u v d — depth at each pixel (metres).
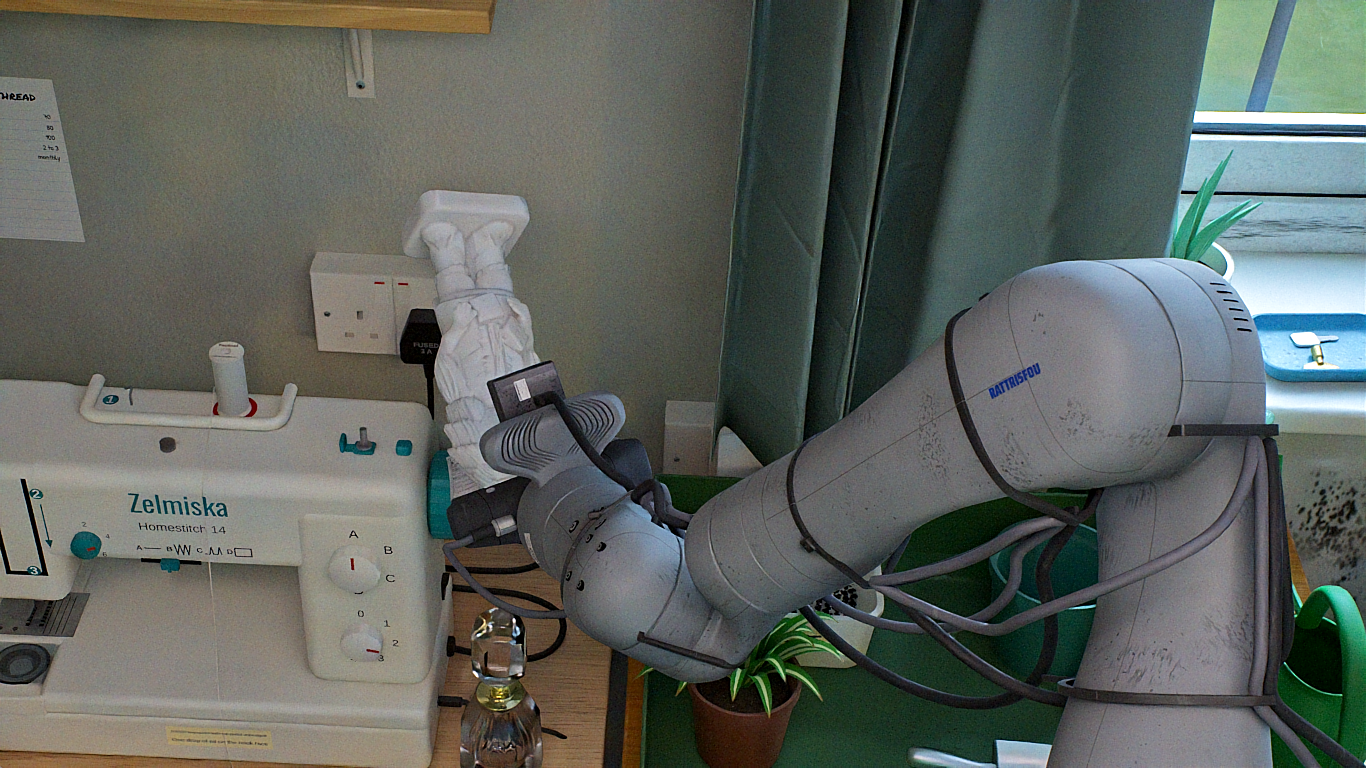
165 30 1.562
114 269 1.719
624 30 1.529
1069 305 0.726
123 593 1.602
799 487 0.869
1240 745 0.749
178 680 1.524
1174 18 1.307
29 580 1.469
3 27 1.573
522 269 1.685
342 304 1.680
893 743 1.558
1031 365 0.736
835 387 1.539
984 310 0.760
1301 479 1.773
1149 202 1.404
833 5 1.310
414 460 1.416
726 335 1.574
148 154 1.639
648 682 1.525
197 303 1.737
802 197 1.423
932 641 1.648
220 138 1.623
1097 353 0.717
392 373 1.771
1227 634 0.762
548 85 1.566
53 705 1.516
